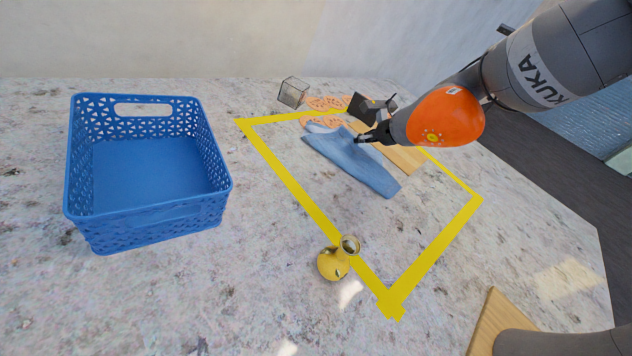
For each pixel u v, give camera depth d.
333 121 0.890
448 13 1.797
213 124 0.648
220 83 0.805
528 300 0.609
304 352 0.360
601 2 0.281
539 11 3.388
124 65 0.746
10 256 0.317
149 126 0.510
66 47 0.639
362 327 0.416
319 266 0.436
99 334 0.297
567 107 6.899
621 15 0.271
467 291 0.558
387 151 0.880
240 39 0.926
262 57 1.046
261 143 0.664
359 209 0.622
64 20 0.603
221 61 0.939
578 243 0.927
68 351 0.278
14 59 0.596
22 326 0.278
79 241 0.356
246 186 0.542
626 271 2.657
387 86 1.458
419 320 0.463
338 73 1.466
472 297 0.551
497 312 0.529
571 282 0.731
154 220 0.410
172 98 0.495
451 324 0.482
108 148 0.475
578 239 0.951
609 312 0.694
